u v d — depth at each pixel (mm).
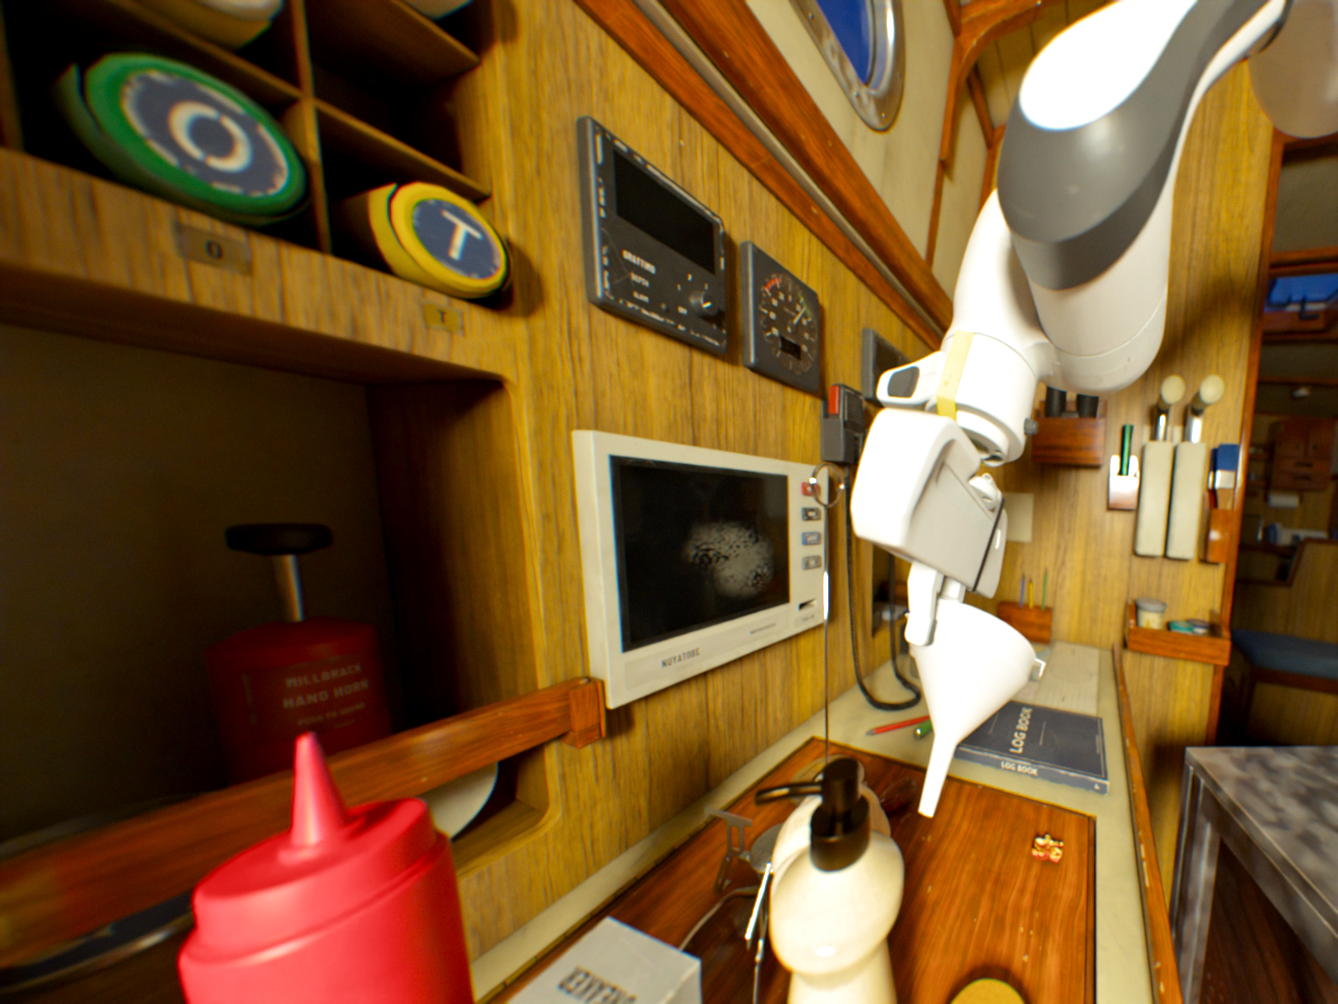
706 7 324
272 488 294
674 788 391
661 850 356
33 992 181
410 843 147
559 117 275
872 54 571
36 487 224
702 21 325
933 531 239
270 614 297
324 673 267
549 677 293
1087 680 761
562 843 306
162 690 261
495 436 282
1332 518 3242
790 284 468
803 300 489
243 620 287
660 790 378
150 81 148
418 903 146
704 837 373
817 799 273
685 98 348
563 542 295
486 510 294
